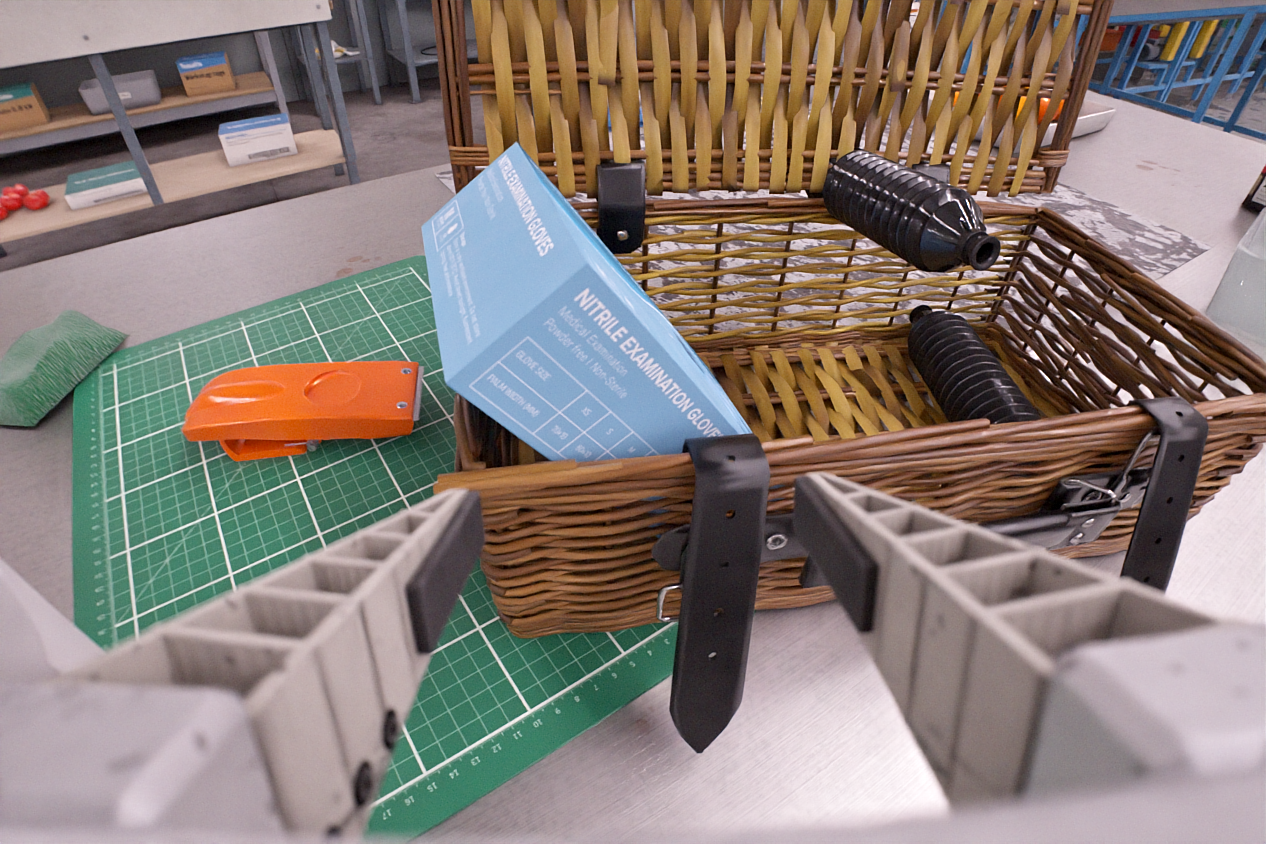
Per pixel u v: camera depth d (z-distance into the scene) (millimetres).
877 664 71
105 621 285
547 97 340
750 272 422
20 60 1779
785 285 431
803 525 96
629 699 271
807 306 521
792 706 272
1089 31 353
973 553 69
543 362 196
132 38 1914
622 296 202
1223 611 305
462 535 89
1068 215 707
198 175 2498
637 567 261
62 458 371
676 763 253
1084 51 360
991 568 60
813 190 393
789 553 262
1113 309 544
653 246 594
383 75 4488
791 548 259
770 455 223
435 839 227
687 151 369
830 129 373
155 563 312
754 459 216
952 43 351
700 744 244
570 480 214
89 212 2225
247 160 2586
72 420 399
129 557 314
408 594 70
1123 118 1111
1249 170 915
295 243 599
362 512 345
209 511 340
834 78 355
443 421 403
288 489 355
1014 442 242
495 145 350
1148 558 255
